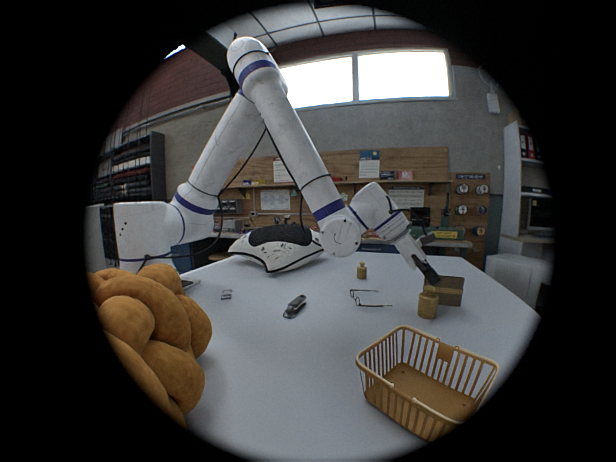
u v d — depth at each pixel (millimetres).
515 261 1379
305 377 342
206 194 712
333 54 2129
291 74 2329
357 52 2061
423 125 2001
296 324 511
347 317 542
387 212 583
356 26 1913
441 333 453
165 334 241
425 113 1976
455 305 576
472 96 1820
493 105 1728
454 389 281
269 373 349
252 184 2389
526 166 1761
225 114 636
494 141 1837
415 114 2004
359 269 822
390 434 231
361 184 2235
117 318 170
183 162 2841
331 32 2031
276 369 359
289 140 486
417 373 331
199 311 359
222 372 344
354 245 471
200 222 744
